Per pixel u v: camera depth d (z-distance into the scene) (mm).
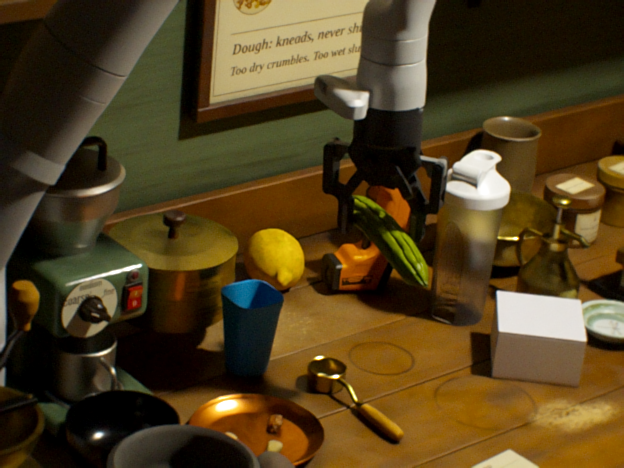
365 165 1891
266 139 2309
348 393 2026
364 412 1971
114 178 1837
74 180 1818
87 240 1860
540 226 2400
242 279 2262
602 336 2175
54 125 1579
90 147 2128
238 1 2171
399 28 1803
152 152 2193
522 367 2080
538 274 2205
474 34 2486
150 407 1870
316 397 2012
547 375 2082
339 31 2300
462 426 1984
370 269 2243
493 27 2505
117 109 2132
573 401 2057
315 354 2102
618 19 2679
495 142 2474
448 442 1950
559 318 2105
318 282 2278
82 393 1891
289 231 2367
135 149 2174
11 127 1580
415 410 2006
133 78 2129
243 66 2218
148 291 2013
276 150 2328
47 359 1933
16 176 1593
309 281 2274
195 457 1745
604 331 2205
